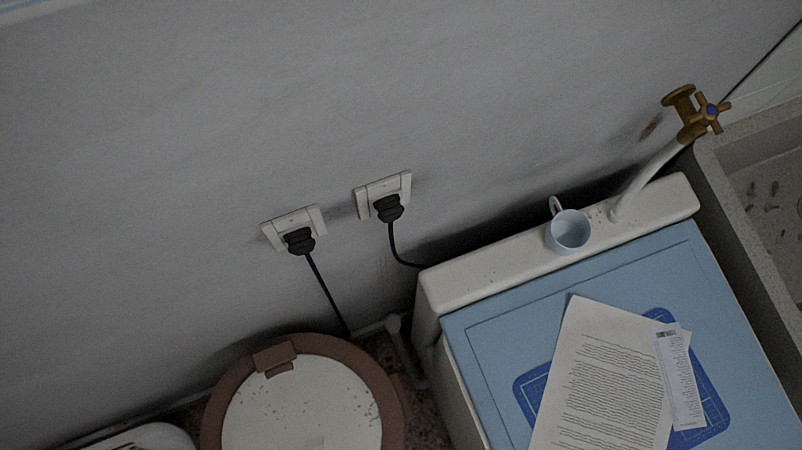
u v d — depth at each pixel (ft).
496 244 3.921
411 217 3.577
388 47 1.910
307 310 4.730
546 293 3.962
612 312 3.918
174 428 5.570
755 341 3.916
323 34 1.731
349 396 4.417
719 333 3.910
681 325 3.917
